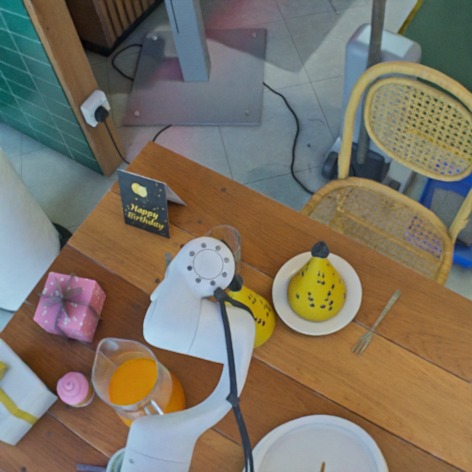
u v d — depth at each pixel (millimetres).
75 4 2293
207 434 1026
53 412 1072
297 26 2508
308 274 1016
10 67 1900
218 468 996
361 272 1137
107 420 1056
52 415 1070
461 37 2392
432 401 1005
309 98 2307
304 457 856
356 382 1040
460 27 2422
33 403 1020
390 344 1065
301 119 2262
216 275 766
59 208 2196
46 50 1655
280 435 867
